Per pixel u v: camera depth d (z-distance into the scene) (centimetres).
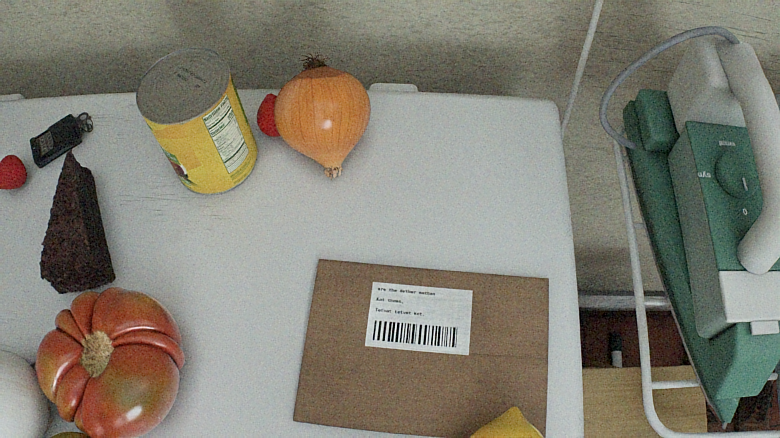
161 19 57.1
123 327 35.2
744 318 32.5
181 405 38.9
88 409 33.0
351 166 48.5
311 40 60.3
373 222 46.0
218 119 40.4
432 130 50.2
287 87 43.7
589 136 73.1
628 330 127.8
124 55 62.1
